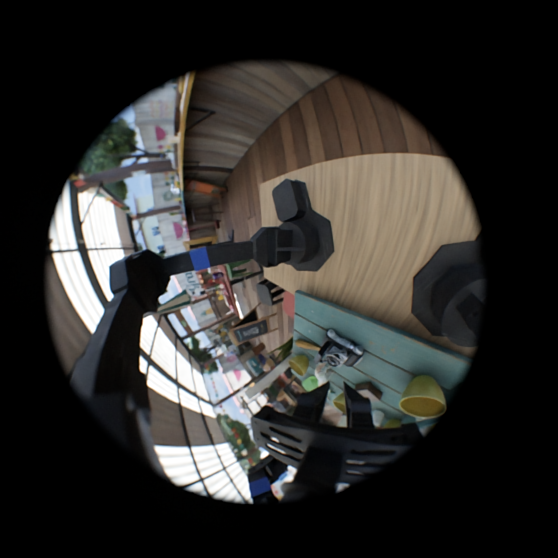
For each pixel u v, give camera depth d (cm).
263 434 5.9
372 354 19.5
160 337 232.8
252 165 112.4
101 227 86.0
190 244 183.3
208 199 254.7
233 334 179.4
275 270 51.1
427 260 10.1
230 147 93.0
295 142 61.9
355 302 26.0
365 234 19.0
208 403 250.5
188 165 103.6
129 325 6.4
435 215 6.6
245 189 144.2
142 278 12.6
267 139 77.6
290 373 158.6
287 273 45.3
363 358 21.6
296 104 36.9
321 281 33.5
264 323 198.0
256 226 157.9
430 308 10.2
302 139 56.5
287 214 28.5
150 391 100.4
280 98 32.6
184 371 266.2
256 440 5.7
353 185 16.5
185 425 105.3
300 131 52.9
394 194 11.2
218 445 128.4
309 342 39.2
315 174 21.4
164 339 251.3
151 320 221.9
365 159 11.8
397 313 17.0
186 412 142.9
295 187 24.3
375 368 18.8
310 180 23.3
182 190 117.3
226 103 33.1
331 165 17.5
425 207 7.6
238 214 187.4
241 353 491.8
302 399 8.4
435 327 9.2
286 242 26.6
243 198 157.1
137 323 7.8
